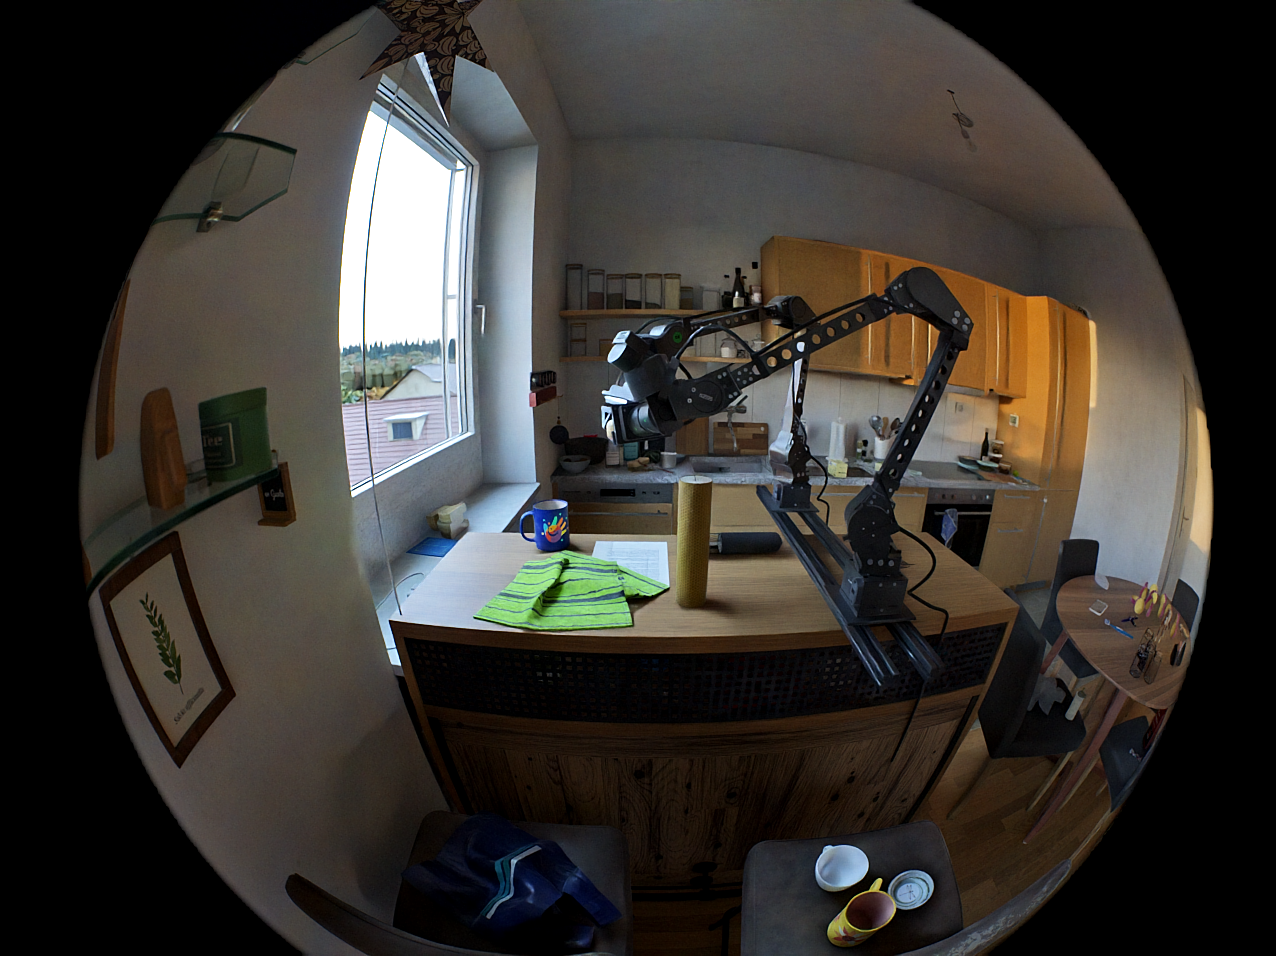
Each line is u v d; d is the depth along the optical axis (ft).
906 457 2.200
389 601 3.397
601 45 4.214
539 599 2.702
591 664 2.557
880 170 7.820
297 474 1.781
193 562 1.064
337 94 1.194
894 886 1.661
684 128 7.345
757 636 2.474
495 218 5.728
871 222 8.278
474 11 1.999
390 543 4.098
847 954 1.290
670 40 4.089
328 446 2.037
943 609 2.427
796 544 3.479
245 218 1.038
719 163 8.018
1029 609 8.312
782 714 2.679
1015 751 3.305
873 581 2.298
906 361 8.143
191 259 0.794
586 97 5.955
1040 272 8.169
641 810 2.972
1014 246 8.044
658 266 8.778
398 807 2.323
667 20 3.518
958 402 9.396
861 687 2.628
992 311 7.677
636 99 6.111
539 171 5.678
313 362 1.827
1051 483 7.986
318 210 1.545
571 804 2.962
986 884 2.561
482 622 2.550
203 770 0.810
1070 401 7.377
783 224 8.420
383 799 2.172
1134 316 4.718
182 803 0.526
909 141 6.000
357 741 2.065
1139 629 2.938
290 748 1.464
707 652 2.504
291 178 1.230
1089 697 4.883
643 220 8.470
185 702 0.842
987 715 3.908
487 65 2.045
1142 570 5.347
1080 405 7.382
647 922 3.212
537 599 2.687
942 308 1.852
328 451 2.040
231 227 0.970
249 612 1.385
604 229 8.533
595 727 2.684
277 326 1.494
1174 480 4.125
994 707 3.784
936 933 1.178
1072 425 7.545
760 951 1.470
